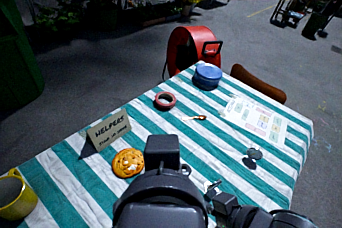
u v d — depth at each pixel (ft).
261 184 2.077
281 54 11.043
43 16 7.199
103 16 8.603
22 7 9.549
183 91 3.026
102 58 7.524
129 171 1.857
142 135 2.271
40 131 4.728
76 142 2.052
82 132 2.153
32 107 5.214
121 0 11.728
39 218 1.514
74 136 2.100
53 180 1.736
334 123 7.110
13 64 4.462
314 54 11.990
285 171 2.257
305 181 5.033
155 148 0.508
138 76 7.084
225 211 0.977
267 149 2.456
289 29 15.036
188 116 2.639
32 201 1.510
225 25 13.020
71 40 8.093
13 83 4.667
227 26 12.943
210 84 3.192
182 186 0.406
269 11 18.256
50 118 5.058
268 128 2.739
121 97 6.113
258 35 12.726
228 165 2.179
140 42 9.058
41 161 1.840
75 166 1.863
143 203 0.374
